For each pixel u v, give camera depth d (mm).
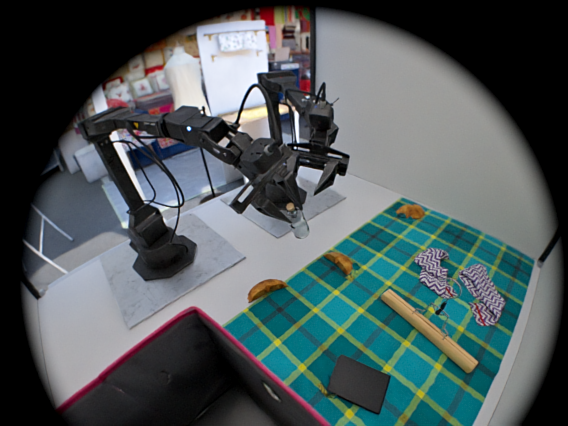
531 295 620
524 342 504
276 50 3686
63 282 723
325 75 945
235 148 372
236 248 801
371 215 906
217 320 610
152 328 598
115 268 744
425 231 830
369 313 608
